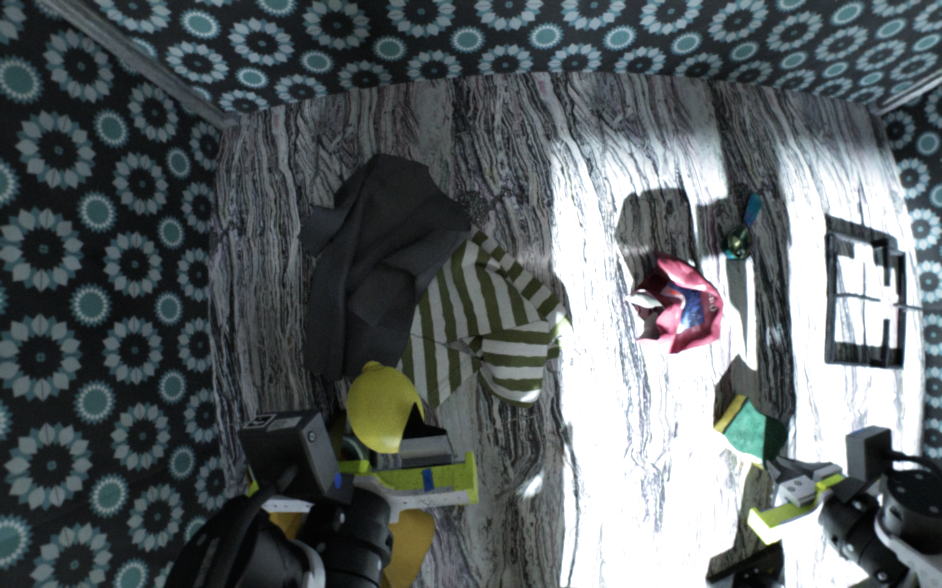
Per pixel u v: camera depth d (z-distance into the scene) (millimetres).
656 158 426
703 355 404
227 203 424
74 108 209
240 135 432
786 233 417
